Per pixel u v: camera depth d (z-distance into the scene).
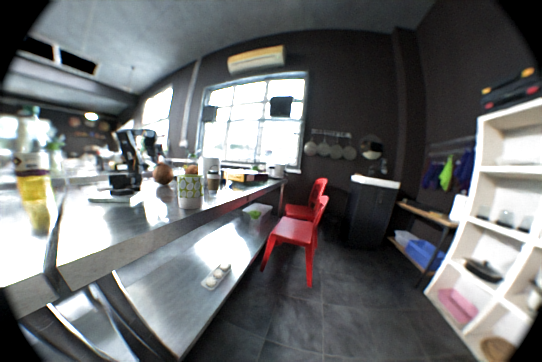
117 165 0.689
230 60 1.642
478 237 0.376
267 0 0.929
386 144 1.390
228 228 1.300
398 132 1.305
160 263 0.780
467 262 0.350
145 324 0.152
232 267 0.766
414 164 1.167
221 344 0.376
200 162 0.611
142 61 1.694
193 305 0.434
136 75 2.086
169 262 0.653
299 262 1.137
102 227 0.138
